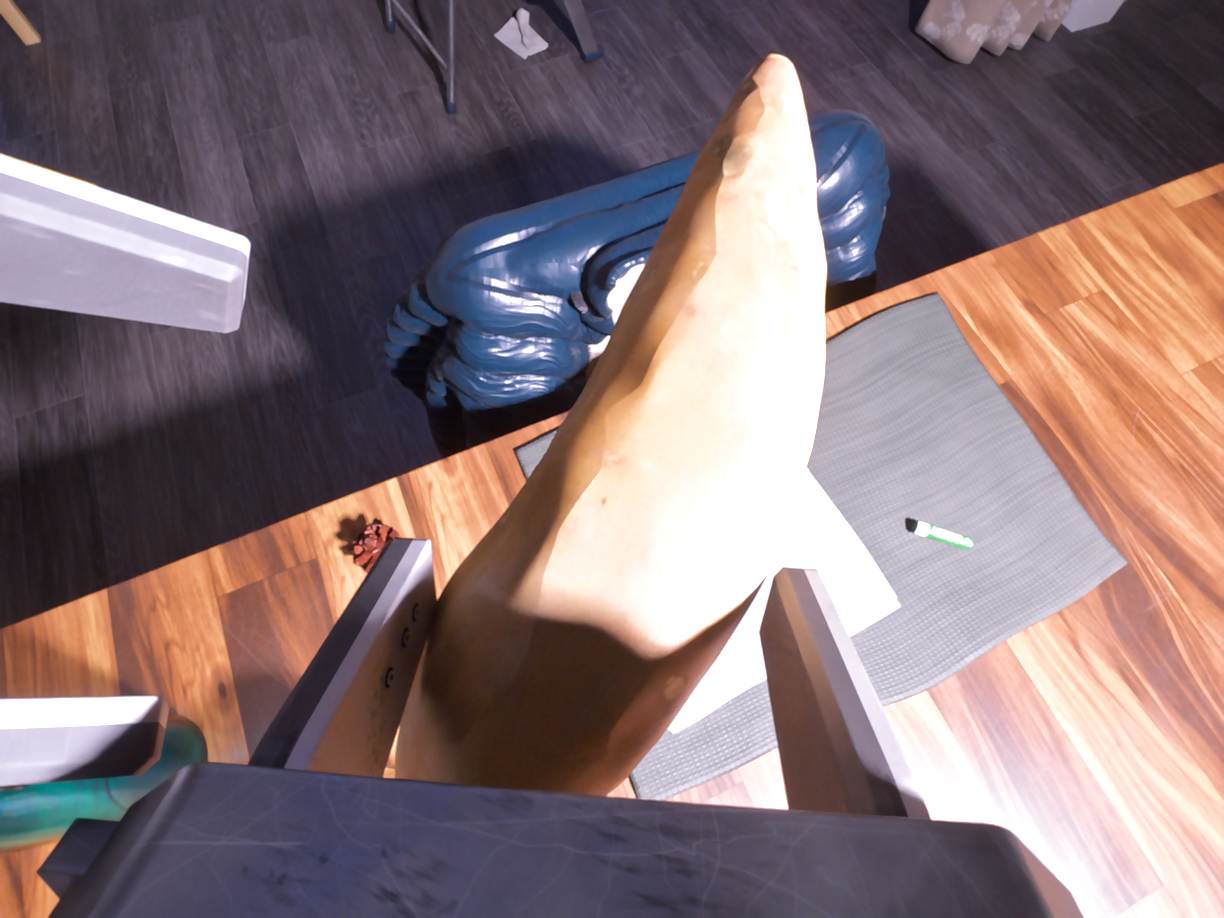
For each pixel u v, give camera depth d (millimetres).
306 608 457
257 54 1832
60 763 71
